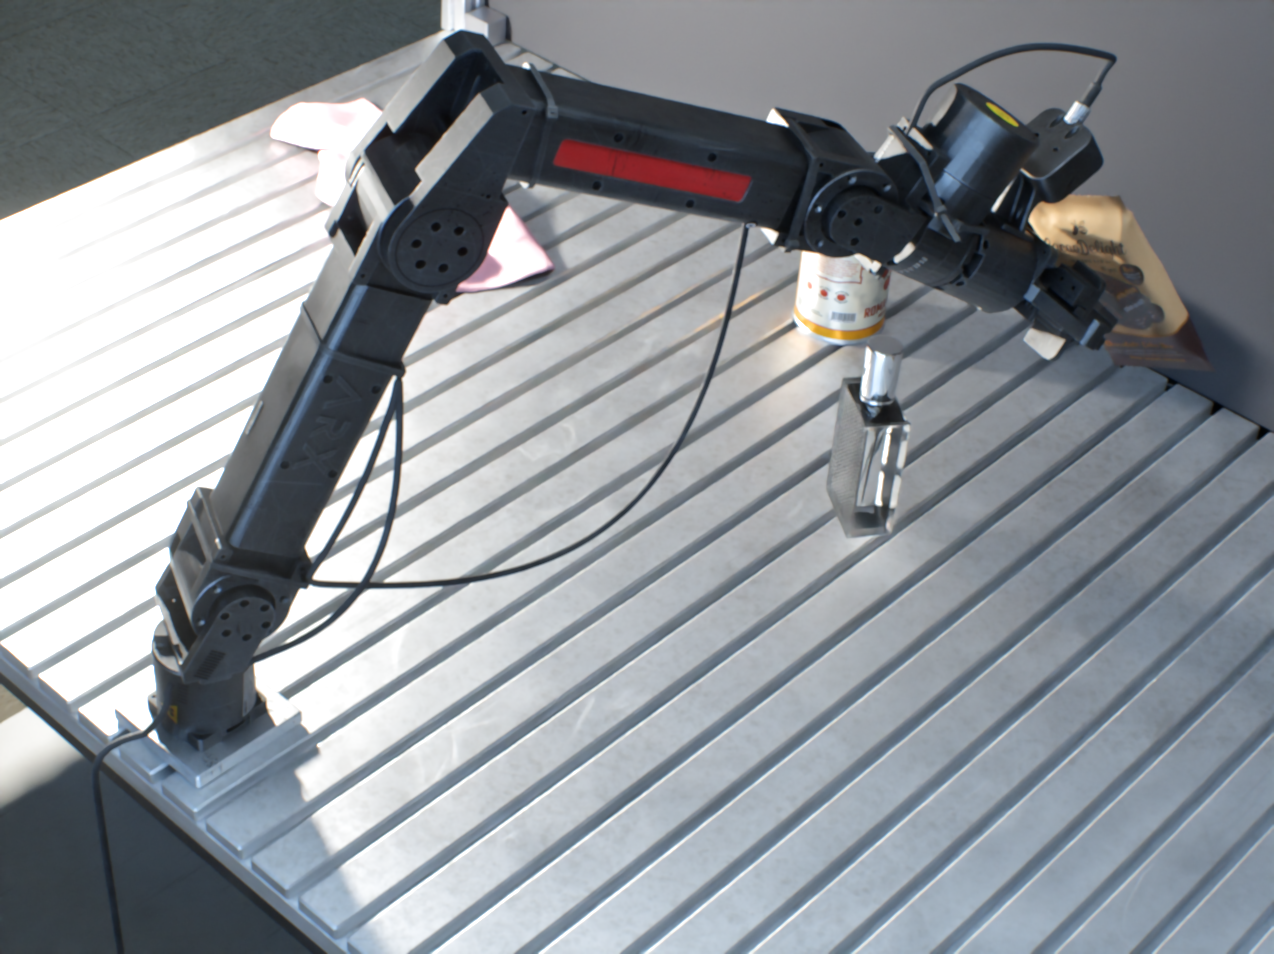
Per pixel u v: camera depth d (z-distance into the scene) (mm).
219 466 1563
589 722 1379
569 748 1360
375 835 1305
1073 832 1345
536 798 1342
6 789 2000
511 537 1512
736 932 1254
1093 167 1329
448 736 1362
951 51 1711
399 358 1208
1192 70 1566
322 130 1871
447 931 1250
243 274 1741
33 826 1968
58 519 1499
